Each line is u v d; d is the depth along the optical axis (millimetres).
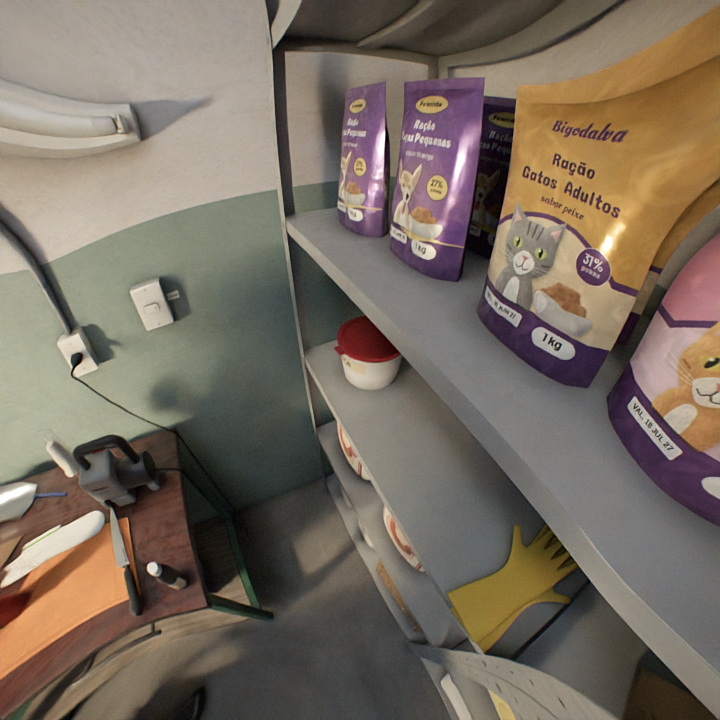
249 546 1320
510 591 419
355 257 467
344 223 577
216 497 1149
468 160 302
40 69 344
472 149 292
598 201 174
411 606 722
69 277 521
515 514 544
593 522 166
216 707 799
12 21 329
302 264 812
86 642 442
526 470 210
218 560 1108
